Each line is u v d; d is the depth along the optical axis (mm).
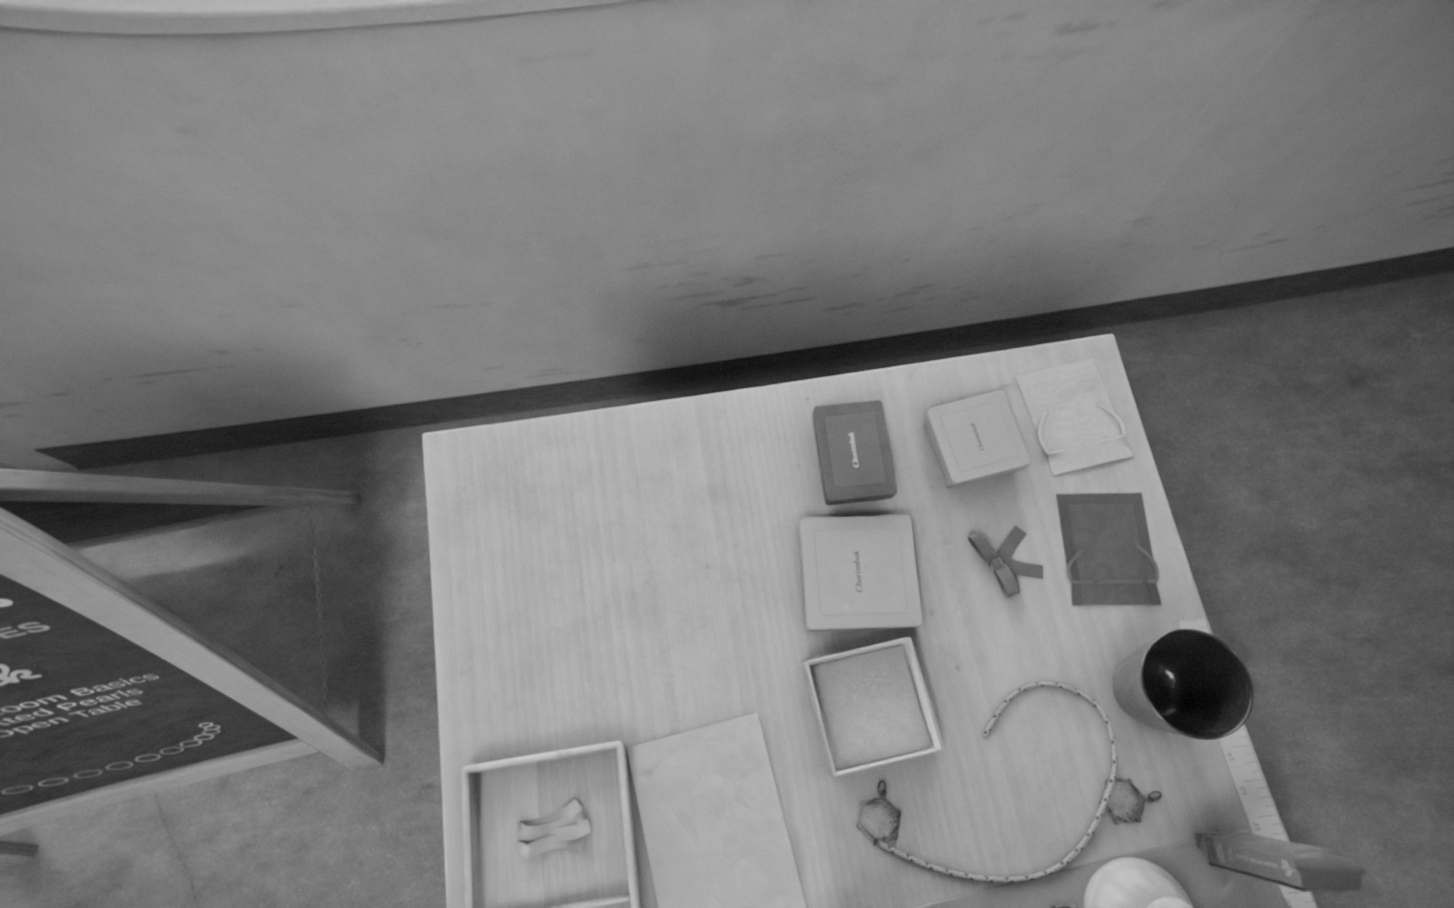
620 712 728
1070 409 814
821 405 782
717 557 768
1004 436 775
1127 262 1608
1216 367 1838
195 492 1134
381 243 1191
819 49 984
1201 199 1442
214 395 1530
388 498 1721
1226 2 1040
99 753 1281
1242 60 1139
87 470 1727
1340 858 603
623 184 1148
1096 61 1085
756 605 756
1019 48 1039
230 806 1555
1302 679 1655
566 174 1112
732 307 1512
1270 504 1753
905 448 802
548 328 1480
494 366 1583
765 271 1415
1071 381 822
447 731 721
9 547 850
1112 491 793
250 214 1100
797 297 1517
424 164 1058
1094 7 1002
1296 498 1757
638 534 773
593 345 1564
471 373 1596
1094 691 741
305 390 1562
